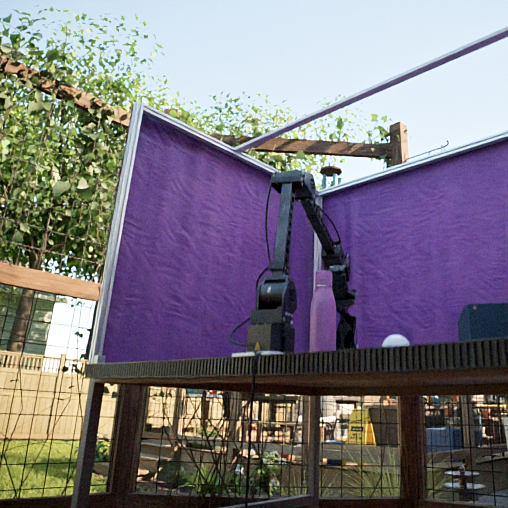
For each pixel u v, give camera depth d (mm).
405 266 2322
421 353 844
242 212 2354
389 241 2429
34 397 11201
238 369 1122
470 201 2202
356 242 2560
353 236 2579
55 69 2600
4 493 4765
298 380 1047
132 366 1403
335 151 3136
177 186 2112
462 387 1916
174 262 2015
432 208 2326
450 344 812
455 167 2308
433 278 2205
